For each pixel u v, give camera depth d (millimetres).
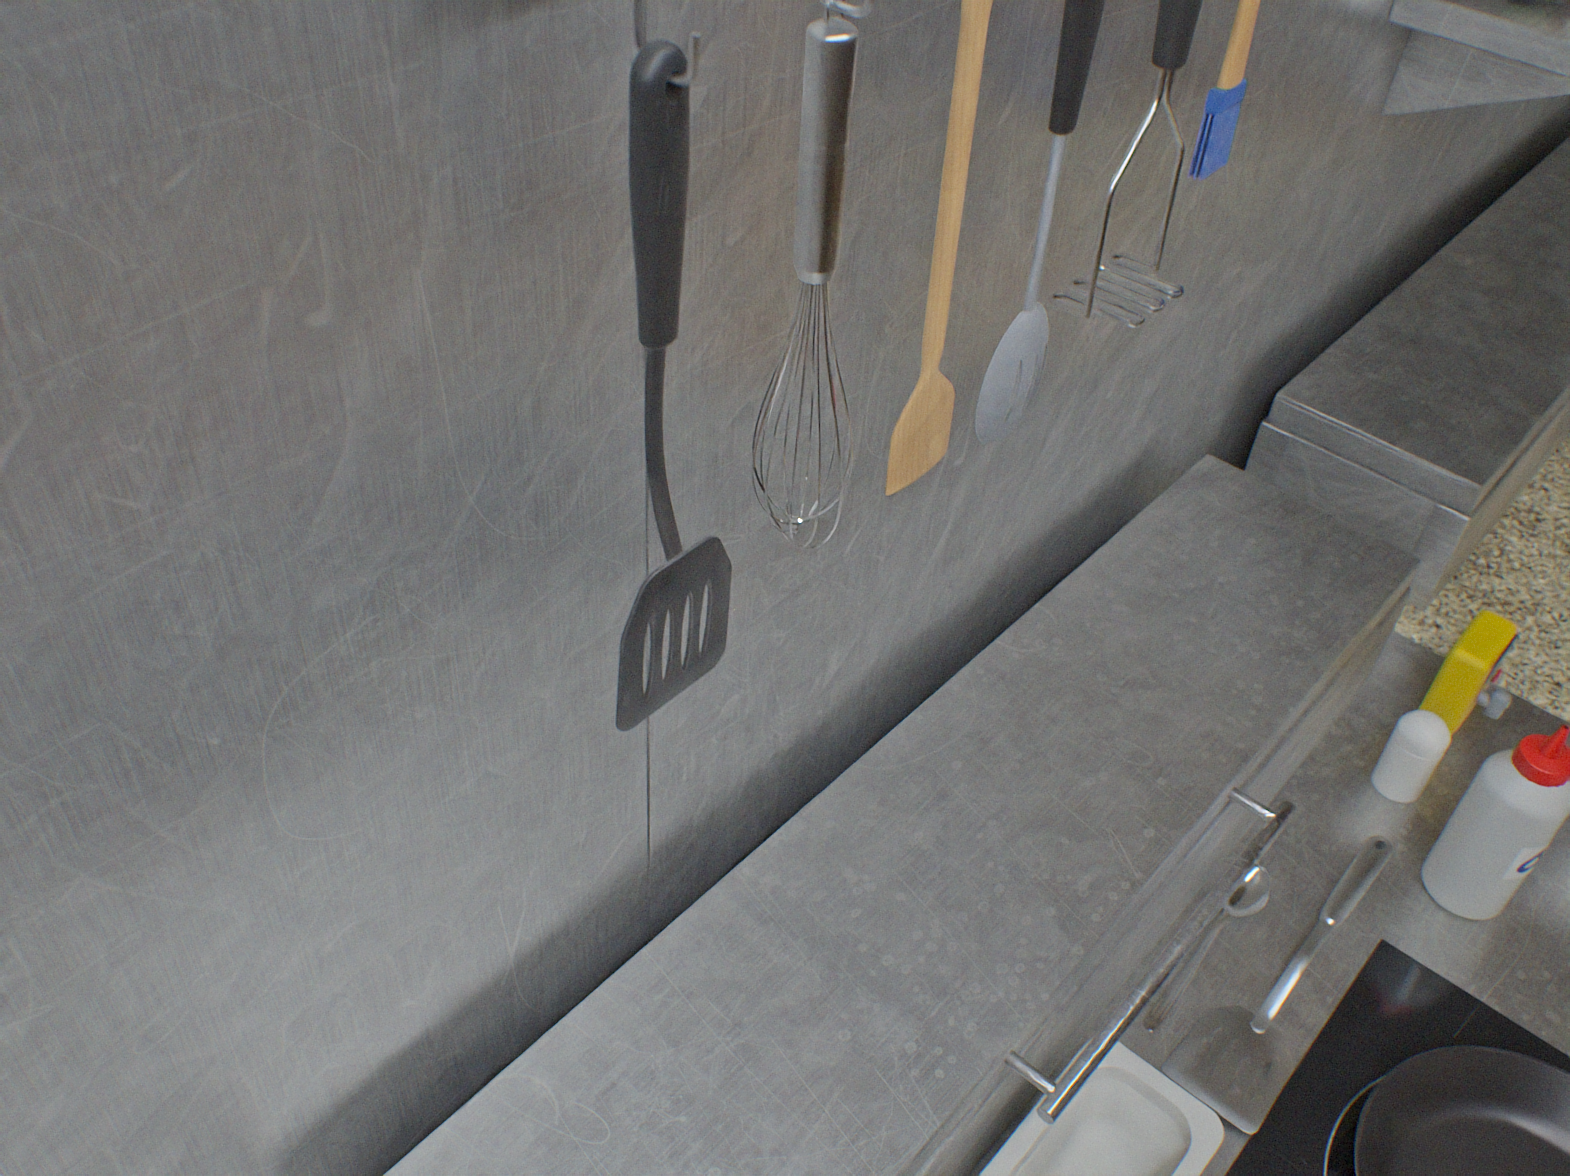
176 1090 674
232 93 448
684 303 678
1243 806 1076
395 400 565
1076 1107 998
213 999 662
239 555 543
